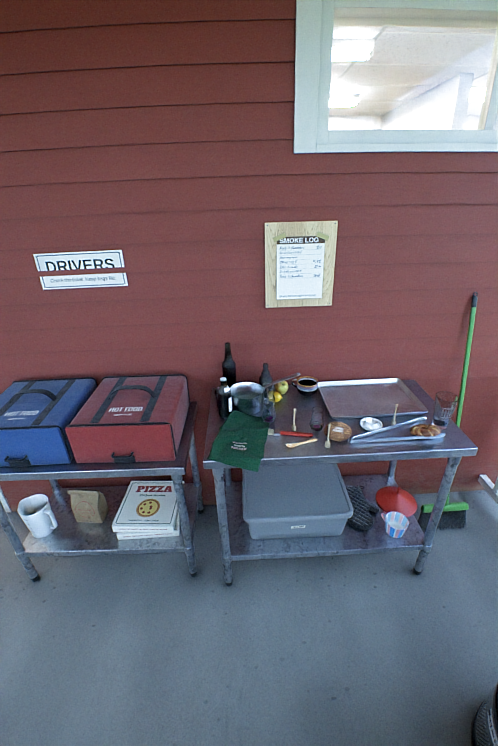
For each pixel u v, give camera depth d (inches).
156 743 49.13
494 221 60.35
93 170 54.86
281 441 57.06
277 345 70.14
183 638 61.87
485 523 81.41
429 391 76.12
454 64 103.16
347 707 52.34
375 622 63.26
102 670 57.52
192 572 71.25
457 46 89.82
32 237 59.08
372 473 86.76
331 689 54.50
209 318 66.77
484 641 59.47
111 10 45.95
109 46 47.84
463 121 117.18
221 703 53.32
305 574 72.11
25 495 86.19
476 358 73.02
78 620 64.82
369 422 60.27
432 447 54.50
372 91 132.11
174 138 53.23
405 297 66.37
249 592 69.10
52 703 53.40
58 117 51.58
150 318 66.41
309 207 58.75
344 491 70.20
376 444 55.63
